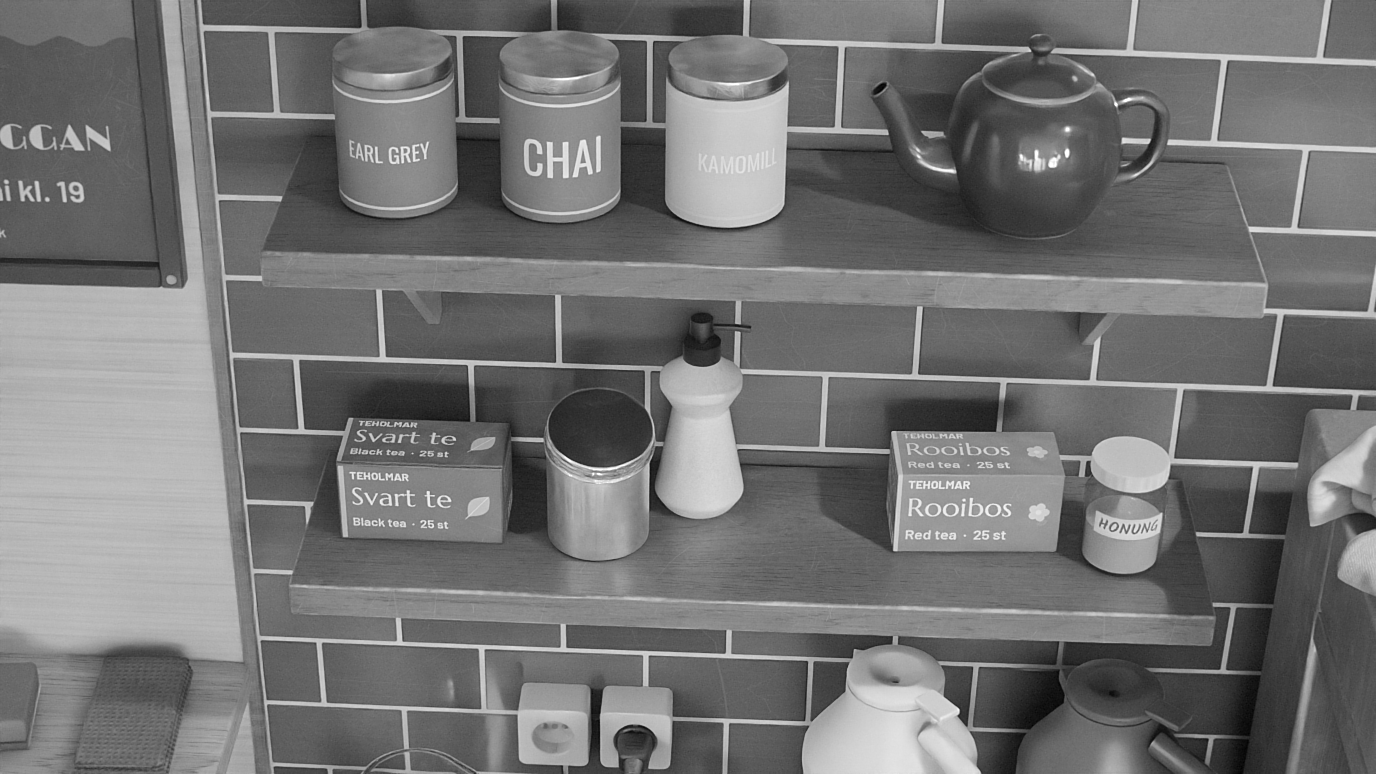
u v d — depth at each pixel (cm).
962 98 179.6
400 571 196.0
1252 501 210.0
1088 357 203.2
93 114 195.6
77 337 207.4
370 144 180.0
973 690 222.1
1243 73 189.2
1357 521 178.4
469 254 178.6
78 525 217.7
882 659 206.9
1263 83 189.5
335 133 195.7
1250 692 220.5
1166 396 204.8
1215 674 219.8
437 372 207.0
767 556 198.3
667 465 201.5
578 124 178.5
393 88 177.5
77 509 216.8
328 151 193.1
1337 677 178.7
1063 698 221.8
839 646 219.9
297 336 205.7
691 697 223.8
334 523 201.7
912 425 207.5
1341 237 196.1
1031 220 179.2
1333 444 187.4
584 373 206.3
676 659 221.6
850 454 209.3
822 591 194.3
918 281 177.4
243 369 207.7
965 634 193.7
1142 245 180.9
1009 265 178.0
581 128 178.8
